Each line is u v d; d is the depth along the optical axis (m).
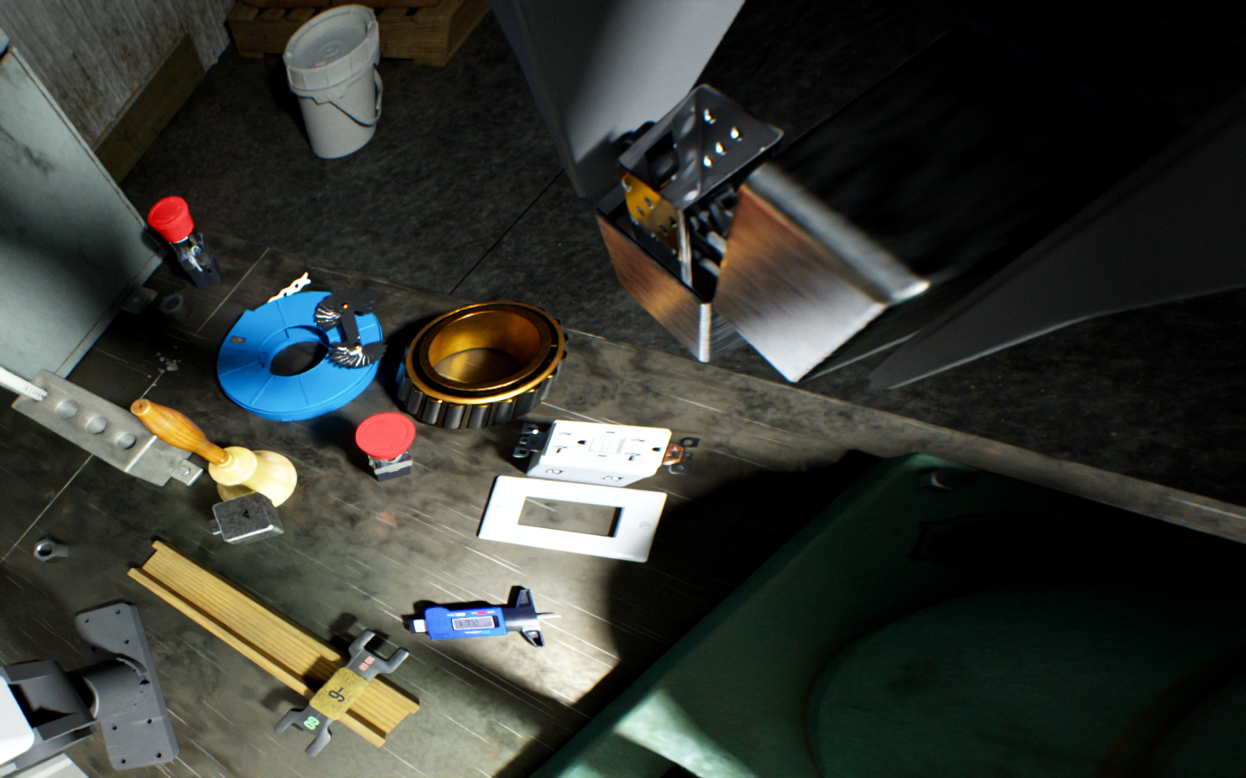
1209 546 0.185
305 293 0.350
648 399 0.282
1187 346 0.784
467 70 1.329
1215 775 0.103
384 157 1.370
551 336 0.270
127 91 1.550
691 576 0.259
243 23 1.515
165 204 0.338
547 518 0.288
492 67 1.305
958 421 0.861
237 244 0.407
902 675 0.174
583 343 0.299
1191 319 0.788
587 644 0.270
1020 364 0.847
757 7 1.102
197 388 0.394
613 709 0.250
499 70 1.296
